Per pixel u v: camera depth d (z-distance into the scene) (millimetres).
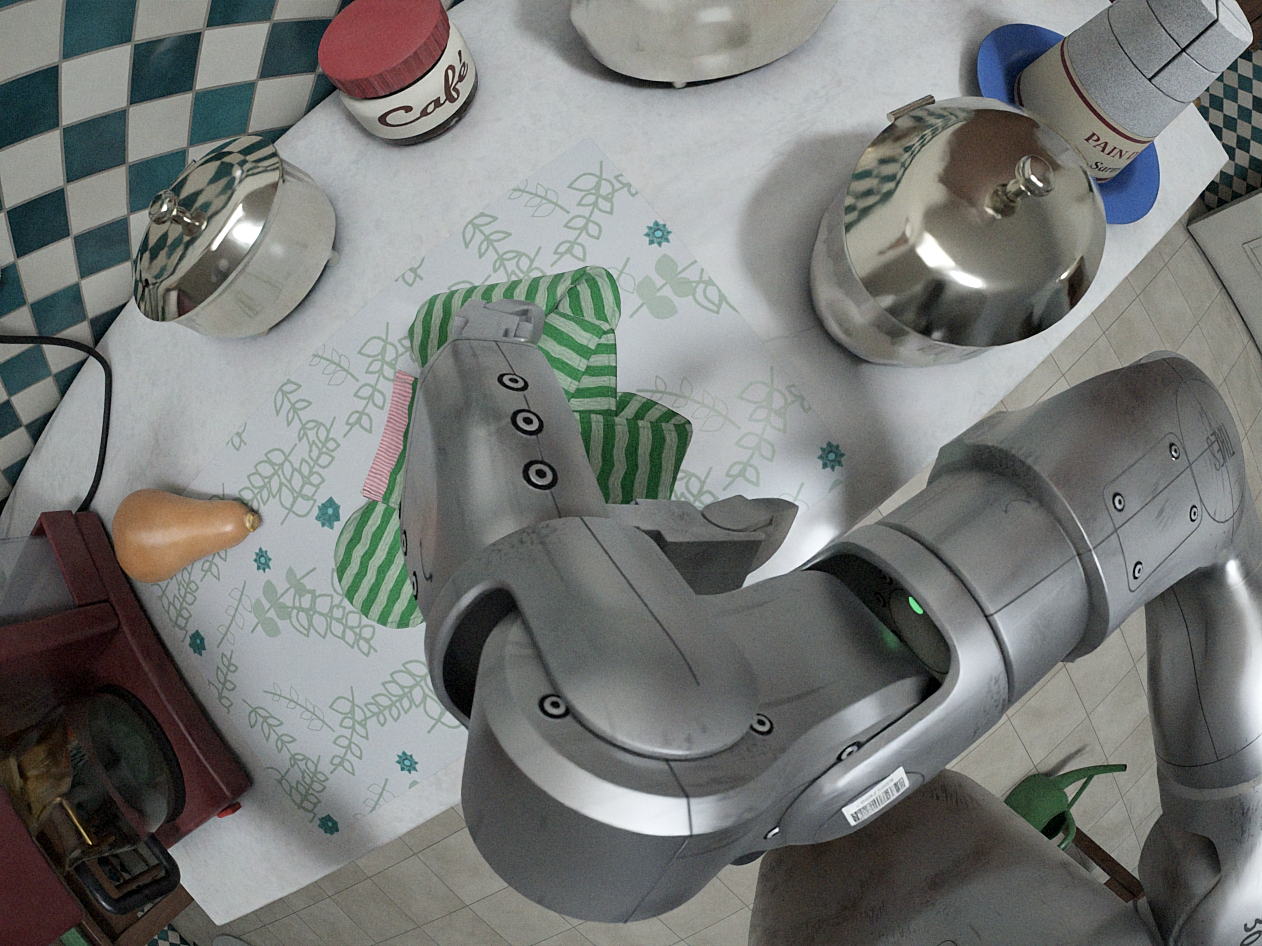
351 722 357
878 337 281
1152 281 1180
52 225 241
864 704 97
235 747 360
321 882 1241
